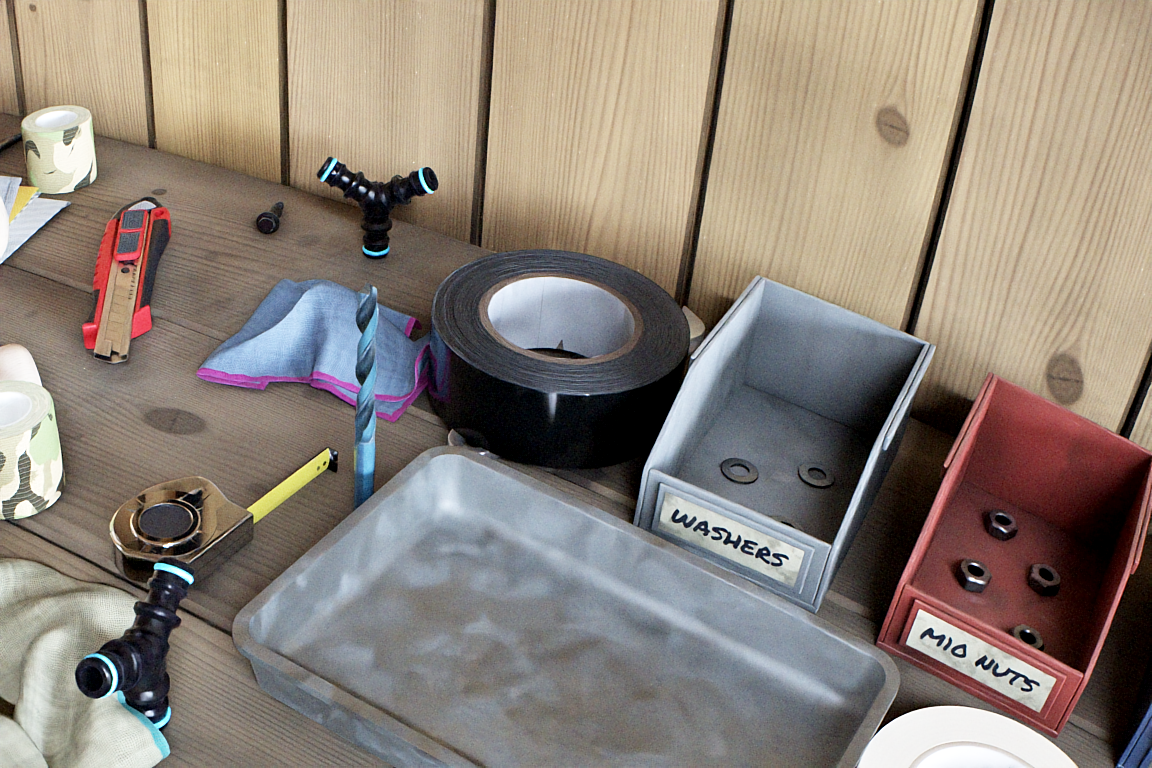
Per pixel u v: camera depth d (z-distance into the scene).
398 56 0.774
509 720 0.571
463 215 0.835
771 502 0.667
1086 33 0.515
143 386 0.732
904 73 0.596
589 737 0.566
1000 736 0.541
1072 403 0.662
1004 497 0.675
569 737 0.565
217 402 0.721
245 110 0.874
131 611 0.601
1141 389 0.640
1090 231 0.588
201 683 0.589
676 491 0.618
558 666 0.591
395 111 0.806
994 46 0.553
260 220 0.832
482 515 0.648
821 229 0.692
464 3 0.721
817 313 0.675
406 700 0.578
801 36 0.617
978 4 0.543
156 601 0.539
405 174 0.838
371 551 0.622
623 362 0.652
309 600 0.595
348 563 0.610
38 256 0.831
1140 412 0.637
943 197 0.646
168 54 0.875
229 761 0.562
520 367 0.648
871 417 0.699
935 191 0.632
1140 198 0.557
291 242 0.836
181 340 0.761
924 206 0.643
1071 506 0.650
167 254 0.828
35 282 0.809
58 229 0.855
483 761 0.557
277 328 0.730
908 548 0.654
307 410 0.716
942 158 0.616
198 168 0.911
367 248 0.813
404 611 0.612
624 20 0.671
